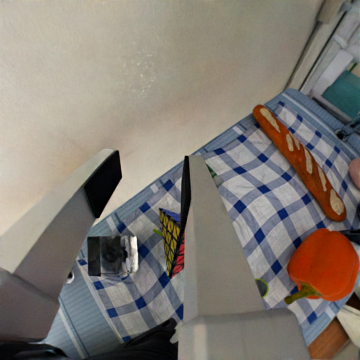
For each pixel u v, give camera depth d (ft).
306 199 0.622
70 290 0.620
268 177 0.696
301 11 0.574
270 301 0.492
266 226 0.616
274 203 0.646
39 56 0.279
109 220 0.737
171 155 1.202
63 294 0.613
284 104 0.849
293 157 0.642
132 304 0.570
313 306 0.439
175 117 0.870
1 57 0.221
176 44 0.490
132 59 0.457
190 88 0.740
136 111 0.674
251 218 0.642
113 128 0.672
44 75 0.325
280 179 0.680
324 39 0.969
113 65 0.438
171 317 0.531
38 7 0.197
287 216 0.613
